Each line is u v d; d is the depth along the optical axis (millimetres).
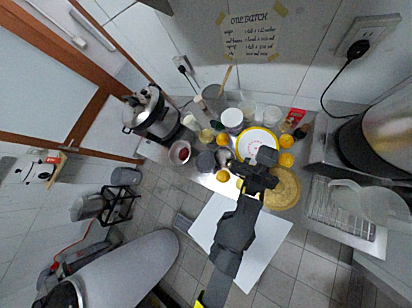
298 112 475
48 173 878
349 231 352
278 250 983
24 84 699
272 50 355
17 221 870
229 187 551
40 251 1035
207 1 286
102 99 1151
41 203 986
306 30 272
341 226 354
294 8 241
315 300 785
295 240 966
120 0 342
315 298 789
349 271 777
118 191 1730
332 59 308
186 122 658
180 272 1177
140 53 573
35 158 897
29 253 967
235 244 187
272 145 519
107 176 1529
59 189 1089
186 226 1332
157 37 448
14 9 594
